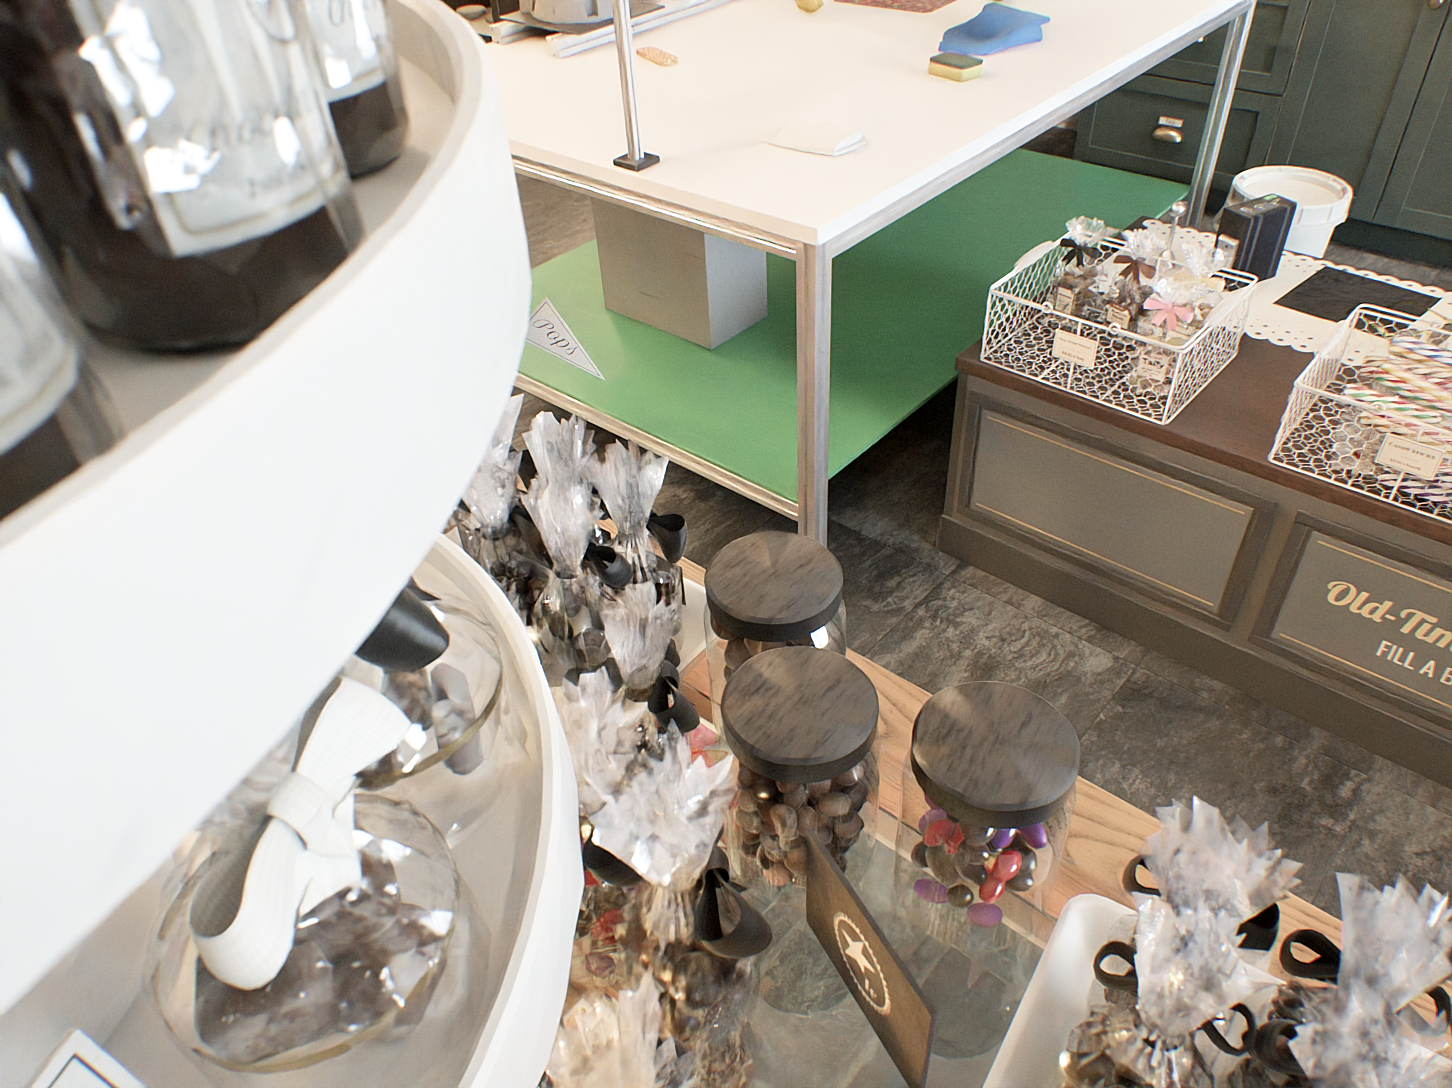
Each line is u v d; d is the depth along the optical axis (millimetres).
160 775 99
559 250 3451
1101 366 1855
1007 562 2083
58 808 90
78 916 95
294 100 130
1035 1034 416
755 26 2506
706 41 2425
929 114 1964
